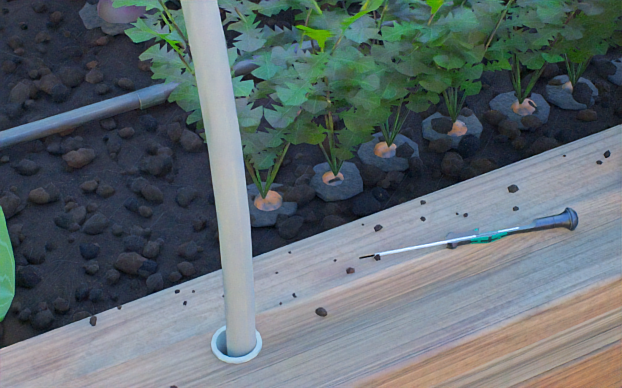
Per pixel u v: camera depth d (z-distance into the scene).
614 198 0.922
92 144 1.135
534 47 1.033
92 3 1.291
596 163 0.952
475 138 1.109
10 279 0.896
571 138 1.125
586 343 1.084
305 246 0.890
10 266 0.900
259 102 1.172
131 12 1.264
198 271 1.005
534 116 1.129
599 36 1.055
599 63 1.186
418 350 0.815
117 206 1.066
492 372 1.041
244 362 0.810
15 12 1.295
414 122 1.145
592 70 1.199
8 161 1.118
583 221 0.904
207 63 0.690
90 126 1.156
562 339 1.061
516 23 1.000
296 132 0.968
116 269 1.011
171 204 1.069
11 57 1.237
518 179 0.940
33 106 1.184
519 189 0.932
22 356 0.817
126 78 1.195
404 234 0.897
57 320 0.969
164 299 0.853
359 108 0.953
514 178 0.941
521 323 0.840
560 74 1.200
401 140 1.117
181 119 1.161
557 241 0.889
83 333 0.831
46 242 1.028
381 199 1.065
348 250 0.886
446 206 0.919
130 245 1.012
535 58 1.062
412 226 0.904
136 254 1.001
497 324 0.832
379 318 0.837
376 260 0.874
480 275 0.865
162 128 1.138
